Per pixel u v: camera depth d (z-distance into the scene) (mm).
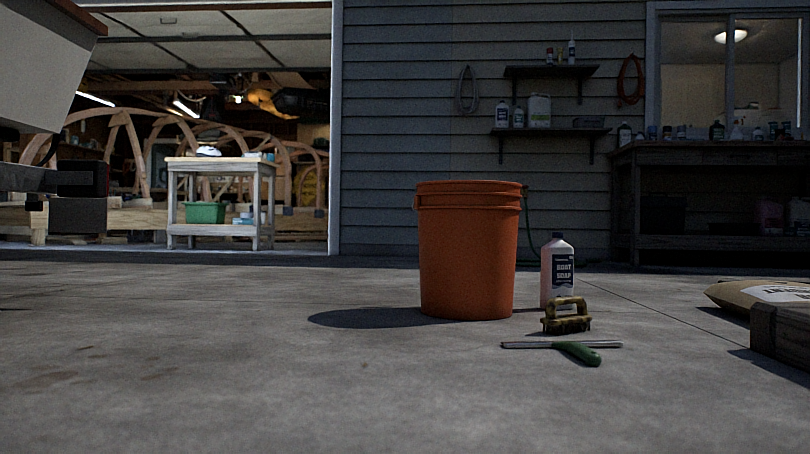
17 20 1370
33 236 5172
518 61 4285
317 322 1328
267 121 11290
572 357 1006
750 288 1494
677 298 1918
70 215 1526
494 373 886
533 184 4260
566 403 739
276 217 7596
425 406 718
